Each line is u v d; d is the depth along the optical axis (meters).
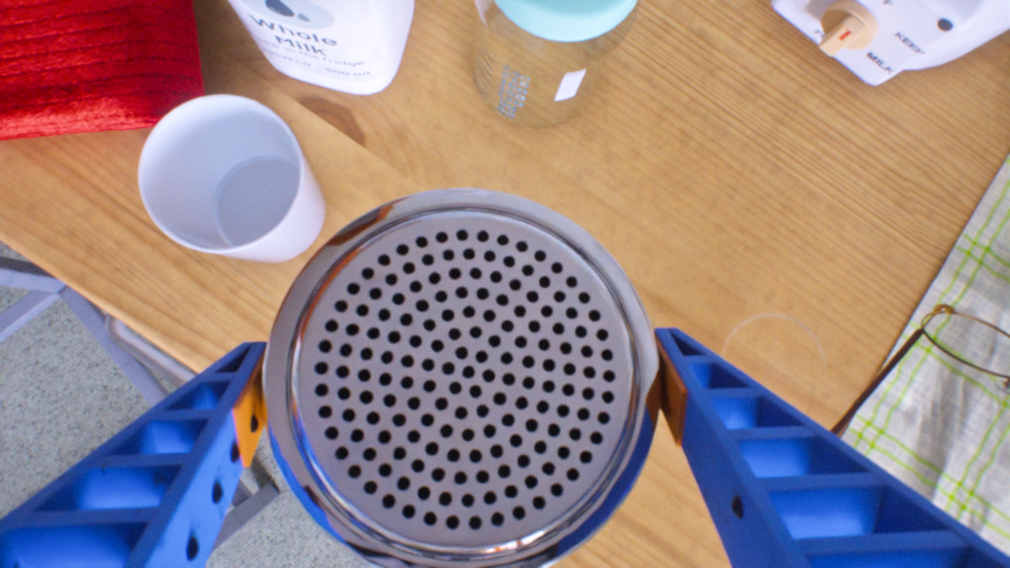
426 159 0.360
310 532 1.160
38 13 0.318
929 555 0.085
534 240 0.127
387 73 0.346
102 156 0.347
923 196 0.380
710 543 0.354
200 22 0.357
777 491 0.094
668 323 0.362
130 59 0.317
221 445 0.108
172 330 0.342
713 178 0.371
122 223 0.345
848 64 0.368
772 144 0.376
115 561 0.091
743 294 0.367
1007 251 0.380
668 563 0.352
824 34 0.361
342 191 0.355
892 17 0.323
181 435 0.111
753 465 0.107
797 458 0.107
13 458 1.133
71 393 1.149
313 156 0.355
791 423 0.110
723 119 0.375
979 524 0.365
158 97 0.318
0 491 1.127
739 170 0.373
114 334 0.452
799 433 0.106
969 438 0.369
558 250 0.128
